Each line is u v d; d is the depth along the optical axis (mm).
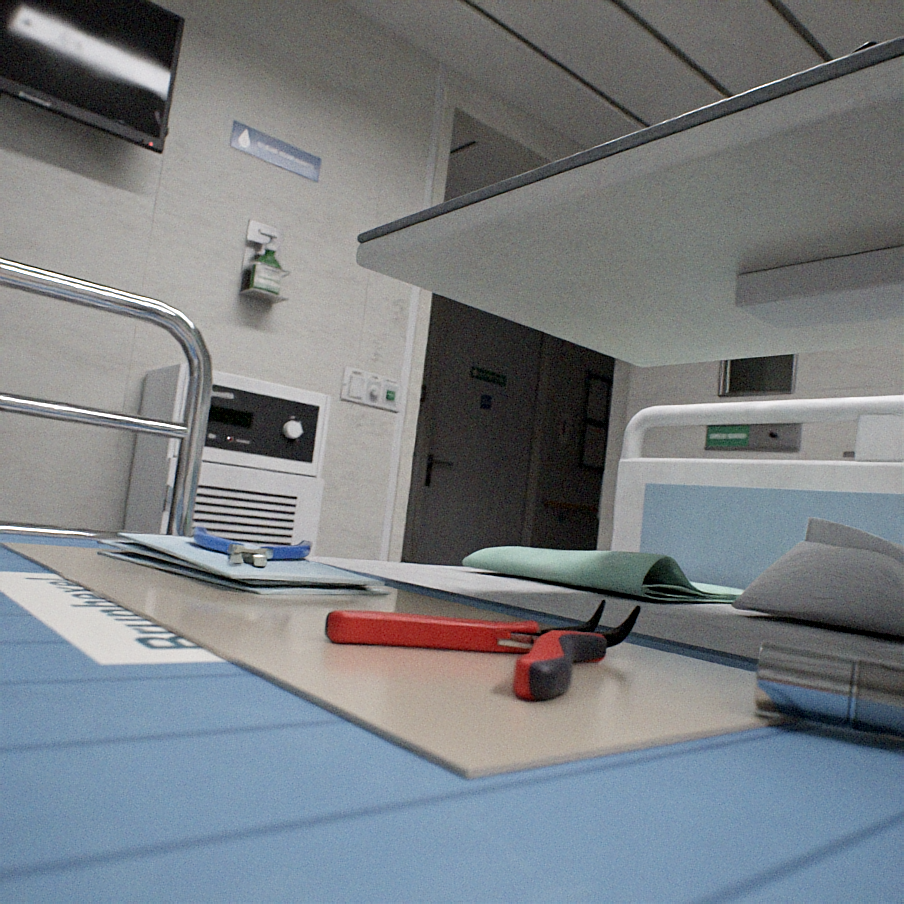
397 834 122
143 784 130
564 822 135
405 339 2318
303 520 1827
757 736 216
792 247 498
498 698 219
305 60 2093
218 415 1706
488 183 3222
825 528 689
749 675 312
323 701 195
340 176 2168
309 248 2106
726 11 2016
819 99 350
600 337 779
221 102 1939
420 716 189
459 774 155
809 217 451
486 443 4786
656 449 2862
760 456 2549
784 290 526
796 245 494
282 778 141
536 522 4998
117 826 113
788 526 1029
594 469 5345
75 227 1720
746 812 151
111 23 1656
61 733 151
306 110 2096
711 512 1118
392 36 2280
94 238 1747
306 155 2094
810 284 513
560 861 119
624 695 243
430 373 4426
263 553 438
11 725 152
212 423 1699
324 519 2142
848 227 458
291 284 2071
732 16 2033
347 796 136
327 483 2147
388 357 2279
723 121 388
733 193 433
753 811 152
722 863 125
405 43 2311
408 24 2229
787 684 229
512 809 139
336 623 277
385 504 2275
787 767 187
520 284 640
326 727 178
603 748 180
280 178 2048
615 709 222
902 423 944
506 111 2585
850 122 348
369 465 2237
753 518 1068
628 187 441
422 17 2190
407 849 117
